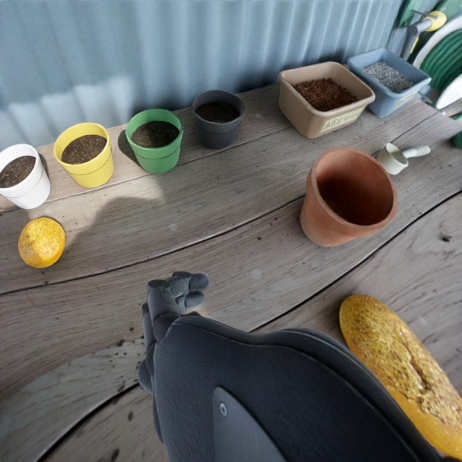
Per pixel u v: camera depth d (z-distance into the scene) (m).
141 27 0.416
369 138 0.442
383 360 0.188
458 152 0.390
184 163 0.438
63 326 0.242
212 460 0.077
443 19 0.583
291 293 0.260
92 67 0.447
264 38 0.517
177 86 0.521
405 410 0.181
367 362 0.193
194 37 0.479
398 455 0.060
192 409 0.083
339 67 0.502
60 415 0.193
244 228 0.339
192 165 0.431
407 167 0.376
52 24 0.364
